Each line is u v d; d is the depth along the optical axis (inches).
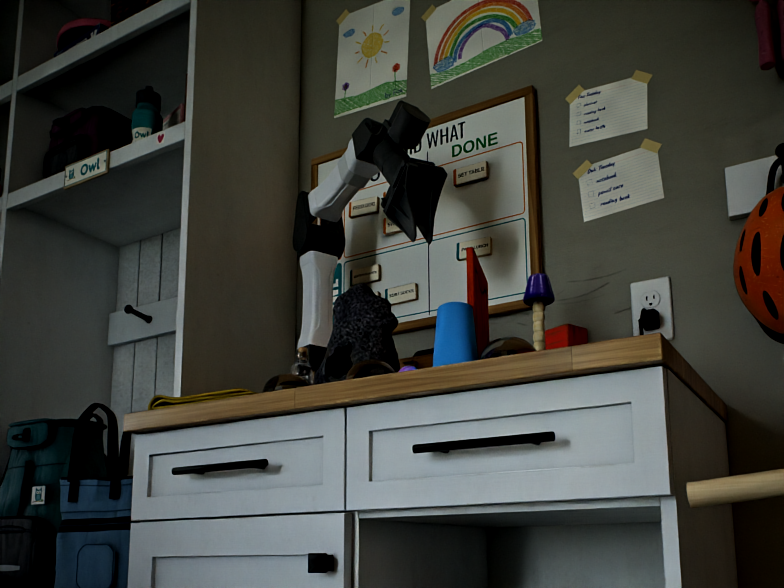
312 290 59.63
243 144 65.36
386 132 53.01
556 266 57.28
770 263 45.24
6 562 62.27
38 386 73.37
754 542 47.84
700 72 53.74
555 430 36.60
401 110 51.10
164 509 48.91
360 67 69.84
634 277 54.11
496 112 61.07
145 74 73.09
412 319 62.41
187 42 68.64
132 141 67.54
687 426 37.79
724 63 52.97
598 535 52.32
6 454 69.98
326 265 60.31
